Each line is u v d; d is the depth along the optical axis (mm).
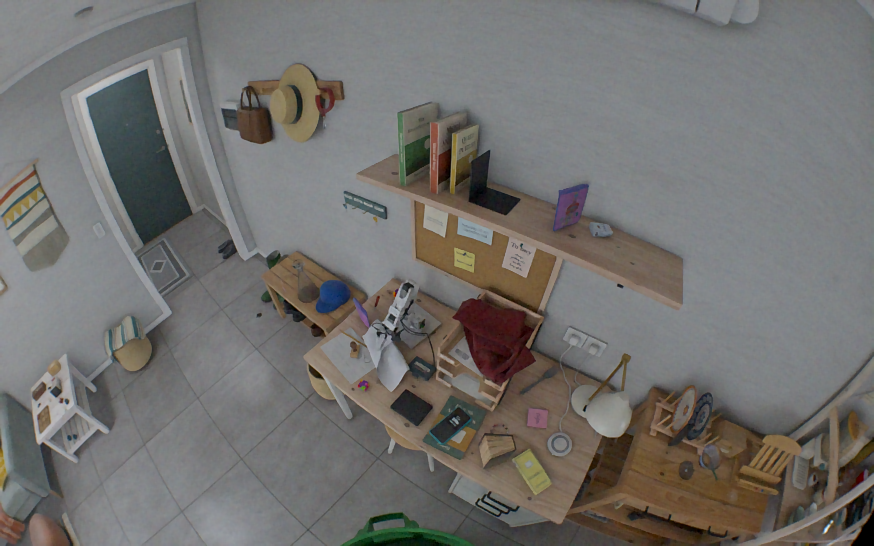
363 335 1333
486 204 902
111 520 844
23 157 816
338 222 1721
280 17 1119
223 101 1859
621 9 497
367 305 1510
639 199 737
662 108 574
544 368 1228
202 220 3467
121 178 2555
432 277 1478
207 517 1140
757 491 481
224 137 2143
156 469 1281
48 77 771
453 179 922
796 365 509
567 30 611
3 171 680
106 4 686
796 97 294
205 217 3517
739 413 742
